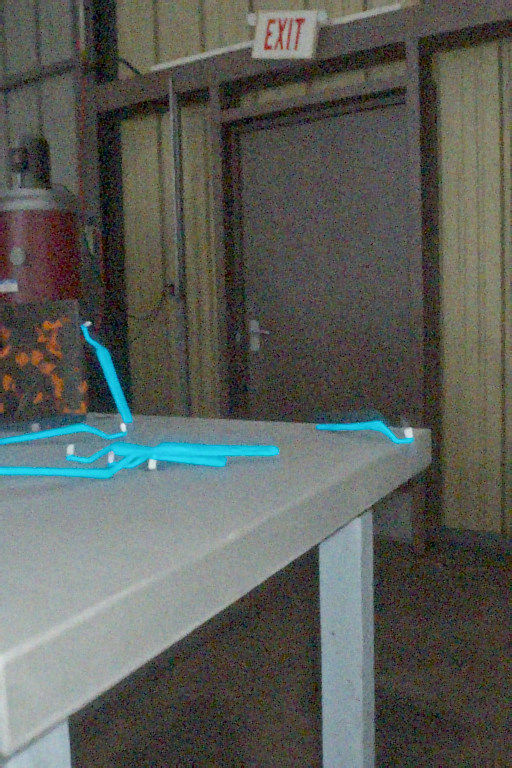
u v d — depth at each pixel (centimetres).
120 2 384.2
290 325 341.5
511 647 214.4
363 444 75.5
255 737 171.5
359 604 81.6
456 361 310.3
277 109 320.8
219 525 46.3
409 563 293.9
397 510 322.3
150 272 390.2
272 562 48.7
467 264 304.2
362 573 81.6
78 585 35.9
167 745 169.0
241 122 338.1
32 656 29.4
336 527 58.8
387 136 309.5
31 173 301.8
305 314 337.0
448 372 312.5
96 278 383.4
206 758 163.3
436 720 176.1
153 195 384.1
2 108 436.5
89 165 379.1
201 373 378.5
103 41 391.5
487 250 299.5
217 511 49.8
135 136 386.8
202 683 198.9
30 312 104.6
